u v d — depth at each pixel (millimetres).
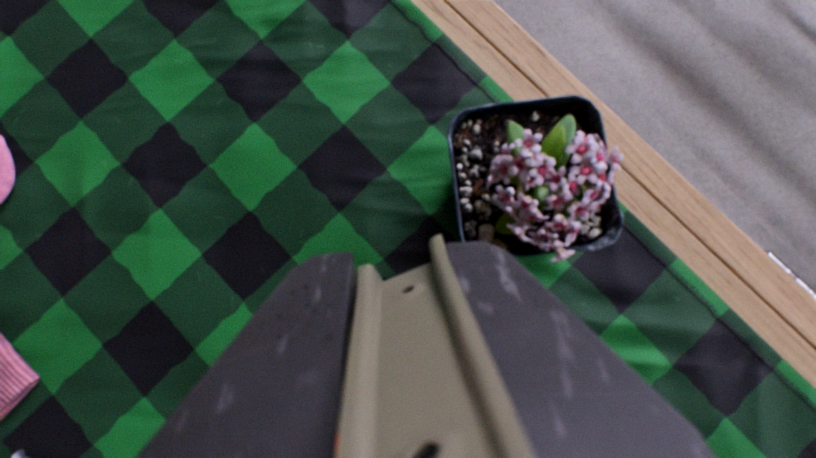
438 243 122
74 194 220
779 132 1115
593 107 157
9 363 204
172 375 208
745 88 1131
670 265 205
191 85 225
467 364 64
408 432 57
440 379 65
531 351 85
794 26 1146
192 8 230
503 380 80
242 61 225
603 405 75
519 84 219
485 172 162
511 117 164
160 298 212
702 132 1122
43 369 210
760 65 1137
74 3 233
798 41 1141
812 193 1093
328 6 227
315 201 215
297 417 76
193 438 74
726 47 1146
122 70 227
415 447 52
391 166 215
